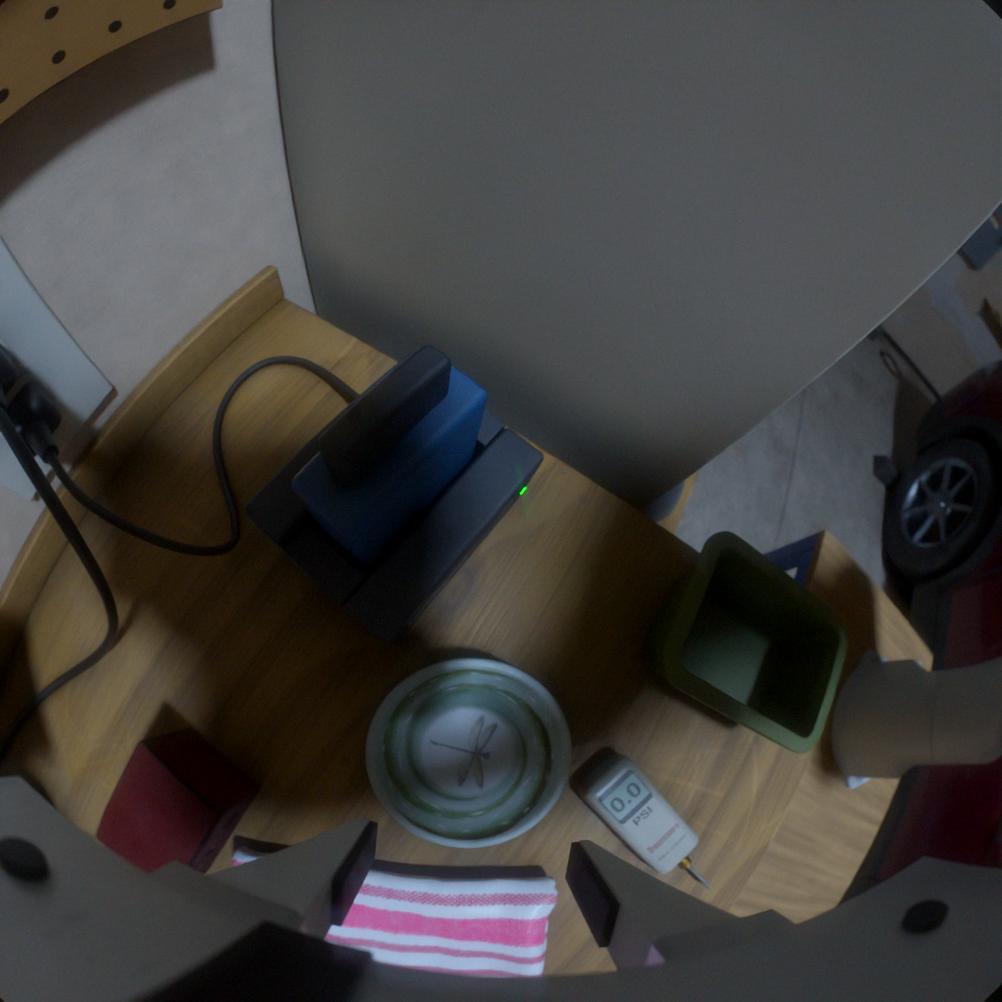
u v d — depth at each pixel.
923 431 1.421
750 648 0.231
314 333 0.263
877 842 0.630
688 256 0.141
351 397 0.233
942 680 0.249
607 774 0.183
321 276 0.281
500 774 0.184
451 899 0.147
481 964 0.134
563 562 0.236
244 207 0.193
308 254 0.264
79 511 0.186
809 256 0.109
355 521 0.130
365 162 0.173
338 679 0.196
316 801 0.171
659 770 0.202
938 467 1.233
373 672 0.200
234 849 0.149
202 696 0.178
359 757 0.184
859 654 0.398
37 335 0.112
